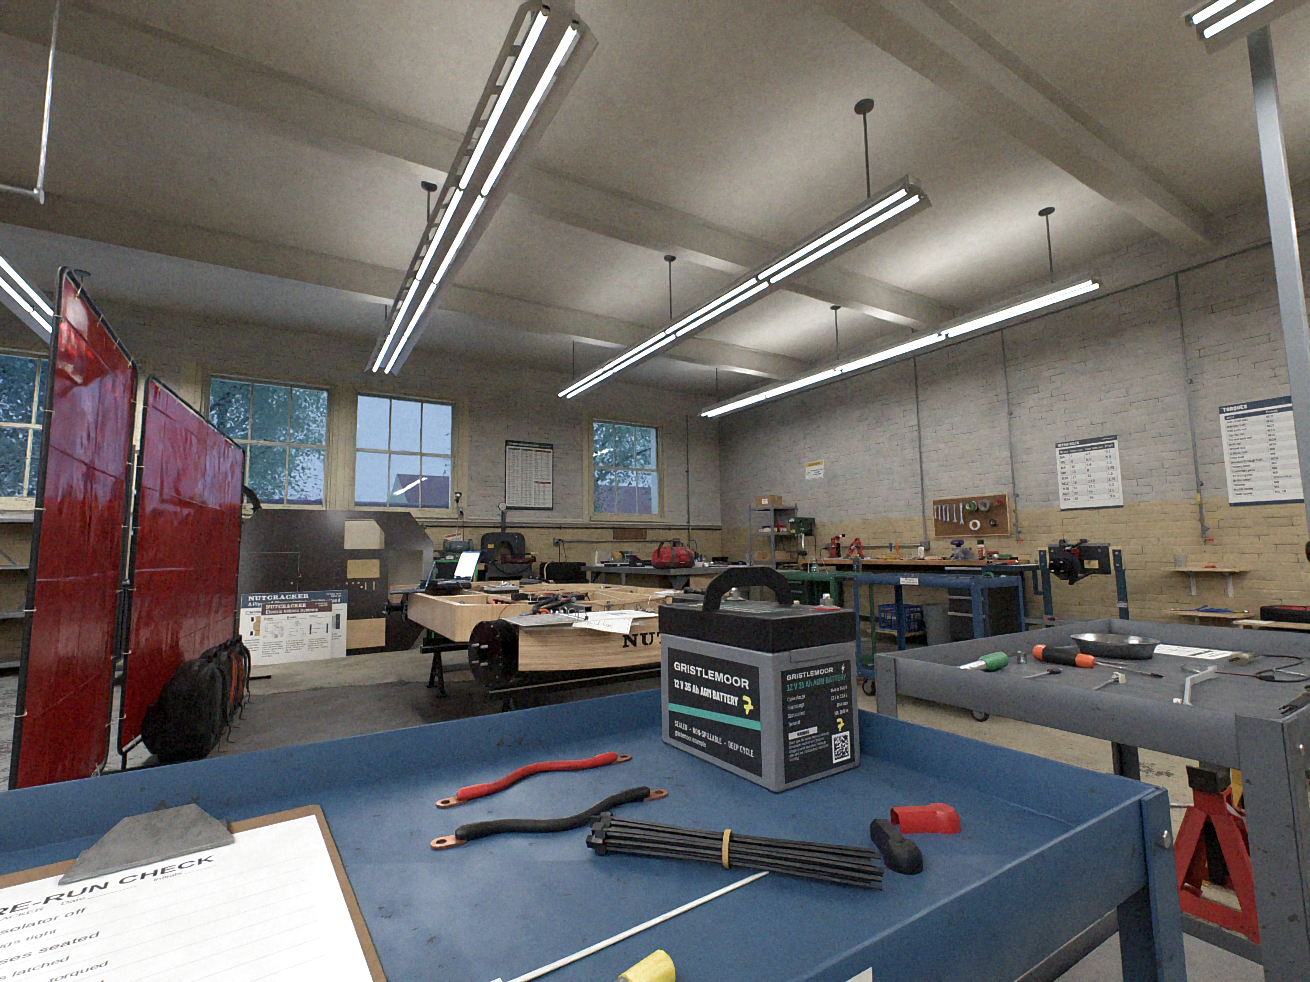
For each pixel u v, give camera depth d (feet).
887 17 8.731
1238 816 5.246
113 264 17.747
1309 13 9.903
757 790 1.865
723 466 33.224
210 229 15.846
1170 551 16.301
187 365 21.171
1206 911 5.106
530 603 9.994
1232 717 2.109
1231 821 5.162
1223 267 15.624
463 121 12.063
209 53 10.330
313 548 20.118
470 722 2.157
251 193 14.365
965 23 9.931
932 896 1.287
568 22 7.349
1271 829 2.006
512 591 12.890
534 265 18.114
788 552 26.642
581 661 7.476
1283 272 7.788
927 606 20.207
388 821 1.684
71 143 12.580
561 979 1.051
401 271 18.324
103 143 12.589
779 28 10.016
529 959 1.104
